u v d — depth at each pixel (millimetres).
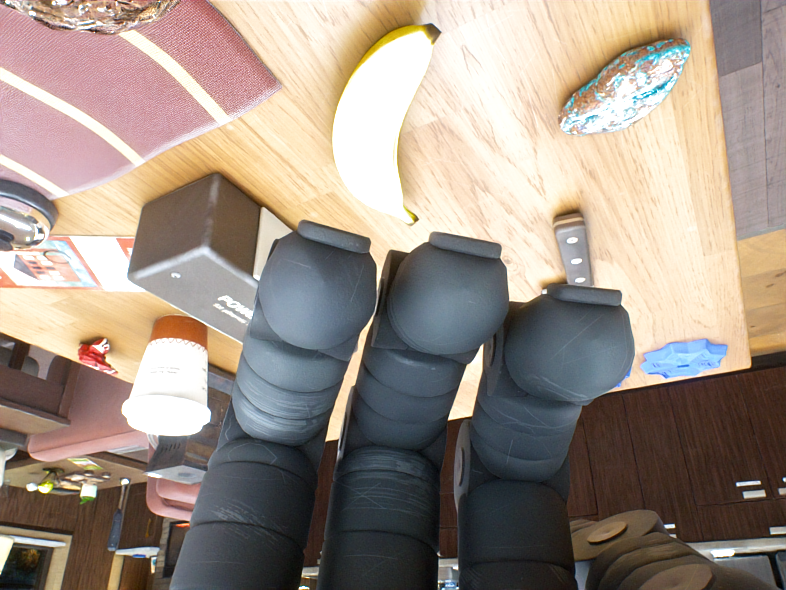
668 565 98
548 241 582
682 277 640
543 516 114
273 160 483
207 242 459
